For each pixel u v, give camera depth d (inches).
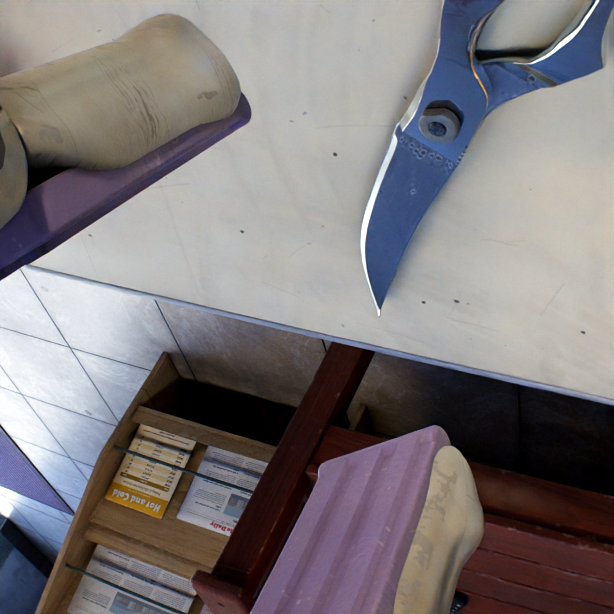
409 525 3.38
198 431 82.24
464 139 10.65
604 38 8.83
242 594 53.04
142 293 17.93
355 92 11.51
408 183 11.80
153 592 78.02
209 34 11.83
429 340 14.92
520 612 61.85
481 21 9.38
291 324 16.41
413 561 3.27
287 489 57.72
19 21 13.25
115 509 81.91
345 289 14.88
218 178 14.11
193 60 3.29
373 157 12.28
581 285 12.32
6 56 14.05
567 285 12.45
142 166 2.89
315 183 13.21
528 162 11.09
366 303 14.92
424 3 9.98
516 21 9.60
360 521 3.56
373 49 10.84
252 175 13.70
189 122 3.17
